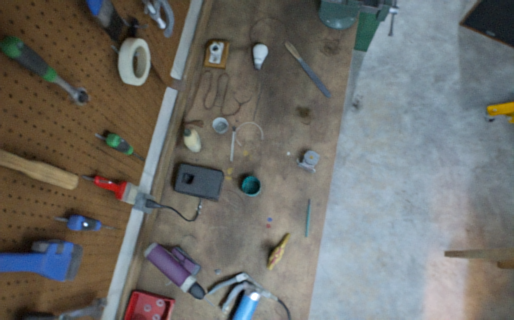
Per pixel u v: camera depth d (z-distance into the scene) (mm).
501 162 2368
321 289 2214
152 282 1377
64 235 828
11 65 588
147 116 1155
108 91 895
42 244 667
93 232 957
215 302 1357
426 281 2212
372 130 2434
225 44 1574
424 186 2343
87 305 1002
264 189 1448
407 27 2601
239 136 1500
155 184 1369
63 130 751
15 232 671
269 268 1350
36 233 730
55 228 789
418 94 2485
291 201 1435
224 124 1510
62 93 726
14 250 677
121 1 875
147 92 1122
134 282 1337
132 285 1323
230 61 1577
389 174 2365
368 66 2539
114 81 914
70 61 731
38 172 629
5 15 558
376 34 2593
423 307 2180
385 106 2470
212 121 1517
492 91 2480
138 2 958
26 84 627
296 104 1526
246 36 1602
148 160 1305
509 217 2288
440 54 2549
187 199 1445
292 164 1469
